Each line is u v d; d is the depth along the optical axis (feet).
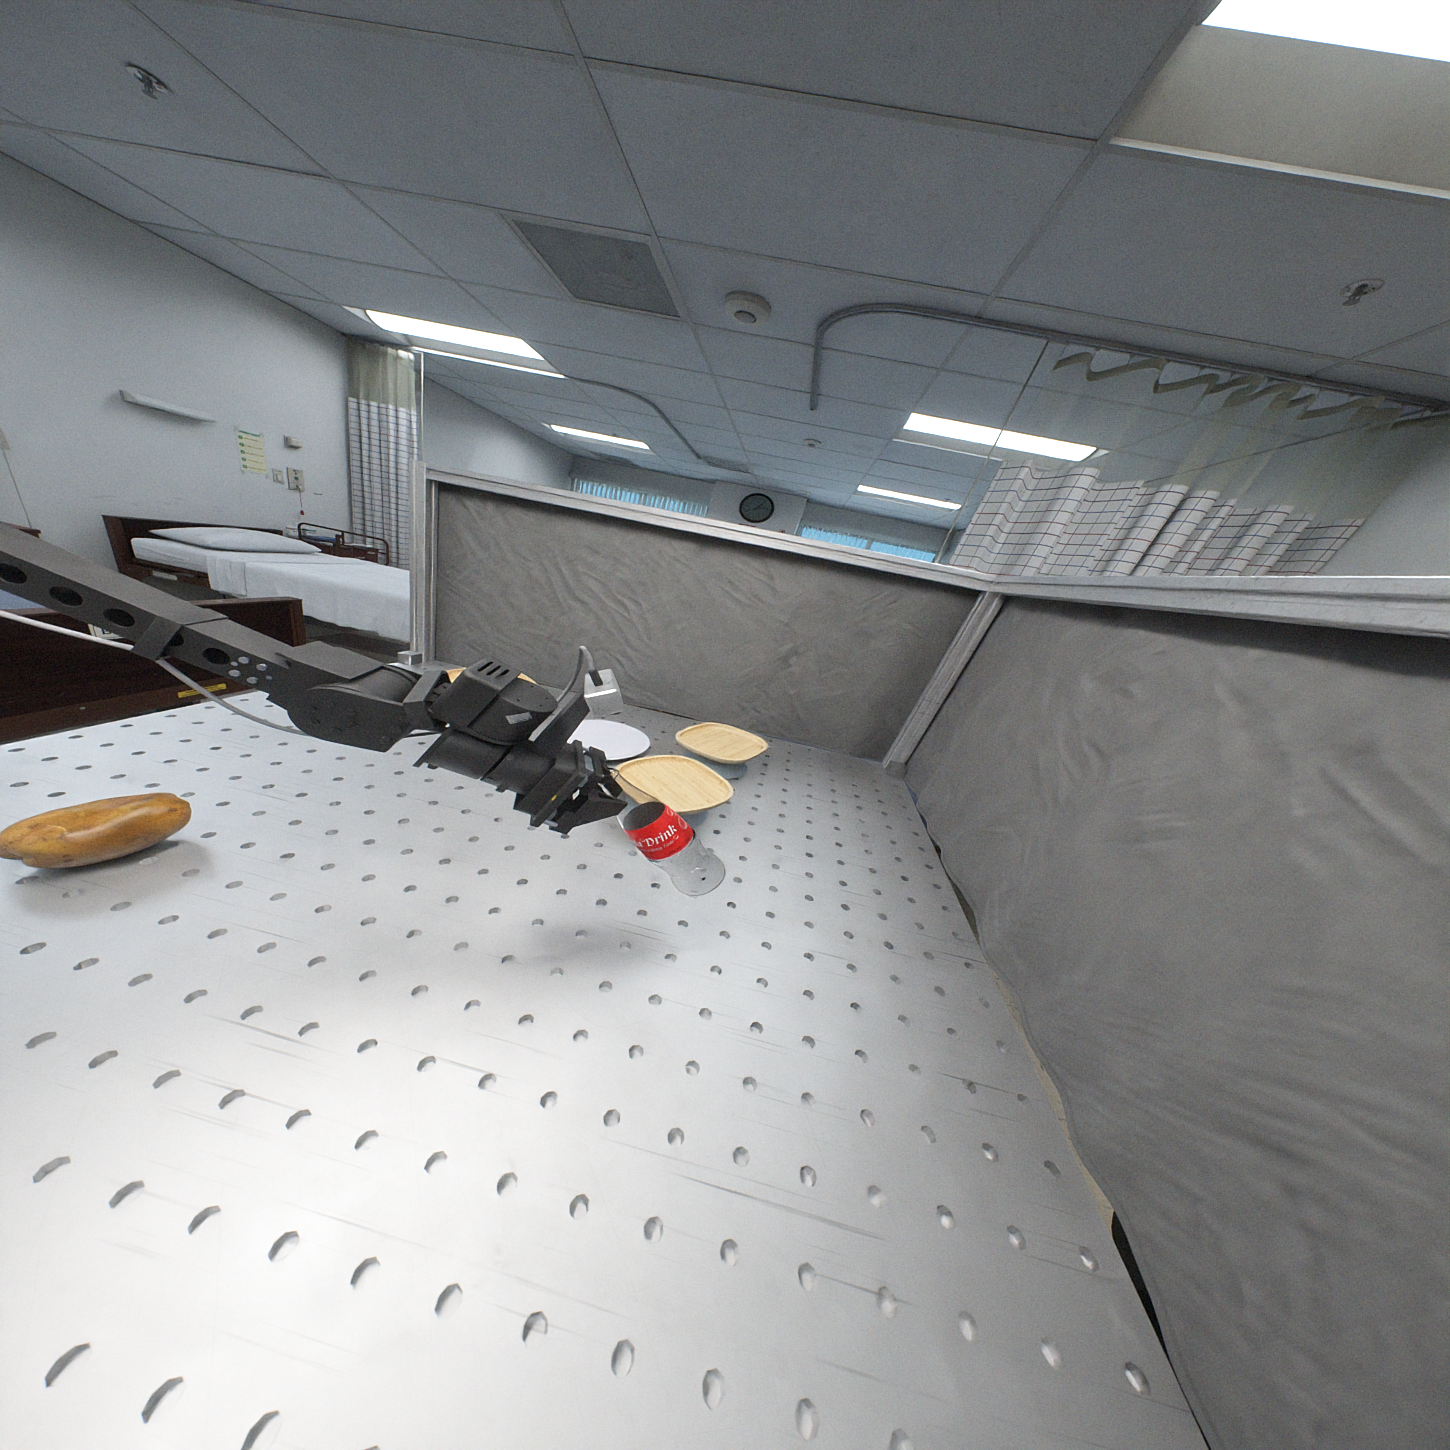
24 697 3.486
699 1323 0.848
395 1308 0.799
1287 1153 0.892
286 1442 0.671
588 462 23.053
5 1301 0.734
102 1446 0.643
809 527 23.324
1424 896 0.841
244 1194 0.890
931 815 2.902
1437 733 0.901
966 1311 0.928
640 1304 0.856
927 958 1.864
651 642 3.672
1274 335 4.925
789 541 3.083
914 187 4.031
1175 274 4.391
